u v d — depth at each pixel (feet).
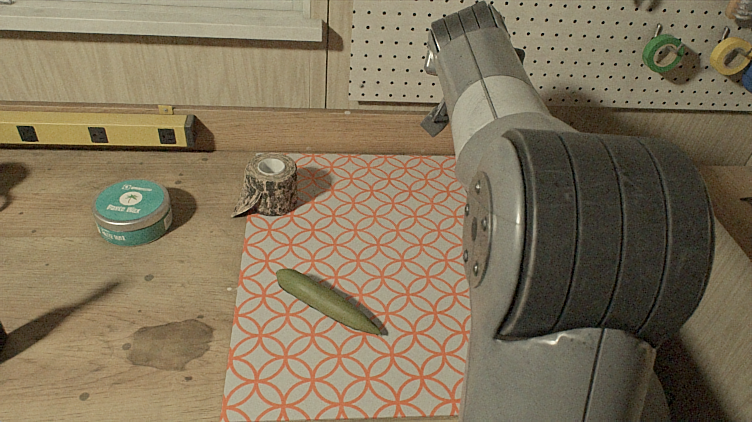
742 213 3.118
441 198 3.377
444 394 2.375
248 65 3.310
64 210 3.078
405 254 2.993
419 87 3.399
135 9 3.072
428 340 2.580
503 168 0.802
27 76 3.253
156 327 2.539
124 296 2.661
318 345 2.516
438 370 2.462
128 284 2.718
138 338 2.490
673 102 3.603
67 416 2.196
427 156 3.701
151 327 2.537
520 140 0.814
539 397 0.823
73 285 2.689
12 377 2.304
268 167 3.163
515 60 1.494
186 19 3.020
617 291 0.752
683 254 0.740
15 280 2.686
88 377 2.329
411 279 2.860
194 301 2.668
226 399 2.285
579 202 0.744
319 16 3.153
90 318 2.552
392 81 3.359
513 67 1.426
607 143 0.813
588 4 3.142
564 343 0.788
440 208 3.305
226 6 3.170
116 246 2.902
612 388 0.807
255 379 2.364
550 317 0.779
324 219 3.158
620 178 0.761
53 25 2.946
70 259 2.812
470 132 1.225
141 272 2.781
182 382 2.342
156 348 2.457
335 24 3.189
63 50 3.170
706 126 3.842
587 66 3.391
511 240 0.756
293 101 3.485
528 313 0.773
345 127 3.557
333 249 2.983
